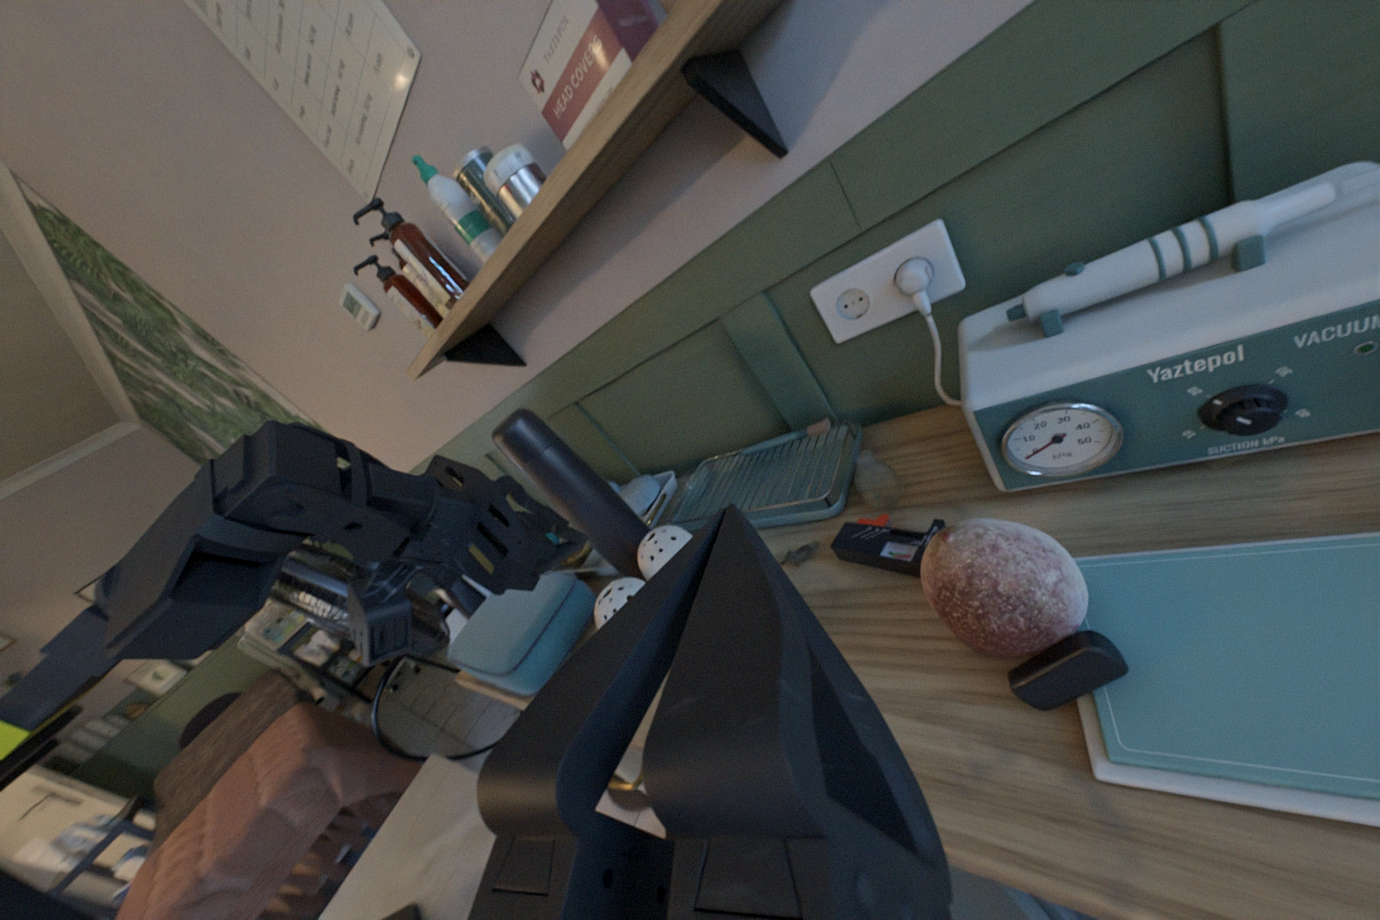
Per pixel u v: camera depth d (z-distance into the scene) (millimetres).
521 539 278
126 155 967
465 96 574
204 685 3349
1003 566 261
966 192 436
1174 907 197
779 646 55
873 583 421
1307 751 197
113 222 1202
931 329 506
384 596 285
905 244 470
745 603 69
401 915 491
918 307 493
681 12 314
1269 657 225
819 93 431
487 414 1073
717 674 58
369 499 252
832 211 486
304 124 707
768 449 660
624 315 699
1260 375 269
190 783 2117
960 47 374
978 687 305
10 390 2313
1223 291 281
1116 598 283
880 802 70
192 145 856
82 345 2370
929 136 412
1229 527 287
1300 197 266
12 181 1449
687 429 834
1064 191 408
